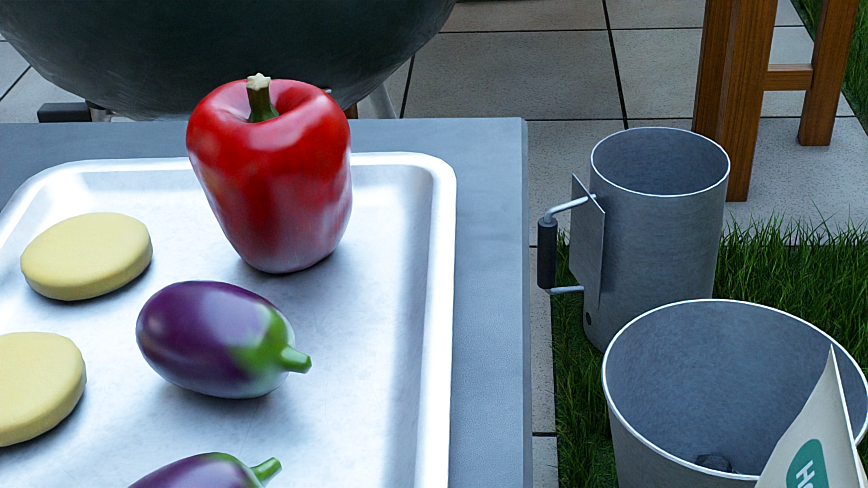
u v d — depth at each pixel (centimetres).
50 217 57.1
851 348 146.7
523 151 61.7
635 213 135.8
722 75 191.7
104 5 80.2
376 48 91.3
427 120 65.3
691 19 251.7
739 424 129.6
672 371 127.0
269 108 49.1
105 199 58.7
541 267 144.5
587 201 140.5
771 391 125.1
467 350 46.9
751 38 166.1
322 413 43.9
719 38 187.5
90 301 51.3
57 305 51.1
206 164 47.8
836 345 115.3
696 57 234.0
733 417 129.6
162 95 88.9
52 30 84.0
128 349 48.0
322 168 48.3
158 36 81.8
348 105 102.6
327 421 43.5
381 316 49.1
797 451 80.8
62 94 235.3
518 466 41.0
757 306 121.6
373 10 86.5
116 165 58.9
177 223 56.7
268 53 85.2
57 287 50.1
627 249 139.7
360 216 56.4
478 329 48.1
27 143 65.5
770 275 158.6
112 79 88.2
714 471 100.9
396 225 55.5
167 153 63.5
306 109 48.0
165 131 65.9
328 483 40.6
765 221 179.0
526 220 55.8
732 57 168.6
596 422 141.4
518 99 221.6
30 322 50.1
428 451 39.4
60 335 46.6
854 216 178.8
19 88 239.1
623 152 149.8
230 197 47.9
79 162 59.5
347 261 52.9
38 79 242.6
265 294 51.0
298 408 44.2
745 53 167.7
